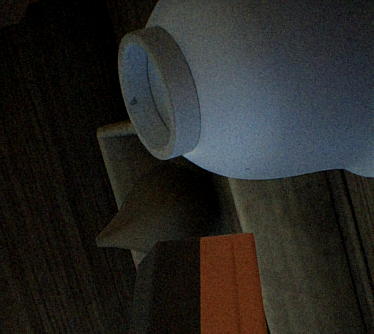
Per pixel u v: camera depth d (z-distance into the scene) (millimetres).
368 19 284
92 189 559
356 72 285
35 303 549
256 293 81
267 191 391
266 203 391
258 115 283
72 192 554
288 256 397
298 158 298
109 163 515
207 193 483
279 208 394
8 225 541
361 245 402
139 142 521
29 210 545
